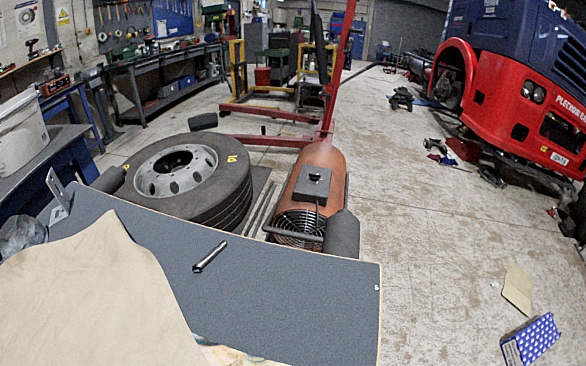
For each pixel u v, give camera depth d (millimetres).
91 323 150
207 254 241
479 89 1649
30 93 239
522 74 1102
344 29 1380
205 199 1042
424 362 698
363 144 2204
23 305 122
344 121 2651
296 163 1192
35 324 114
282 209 878
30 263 165
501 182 1711
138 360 138
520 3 786
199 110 2862
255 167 1789
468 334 759
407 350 758
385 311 925
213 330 180
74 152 377
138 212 292
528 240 1192
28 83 997
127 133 2355
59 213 263
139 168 1266
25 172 240
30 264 164
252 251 259
